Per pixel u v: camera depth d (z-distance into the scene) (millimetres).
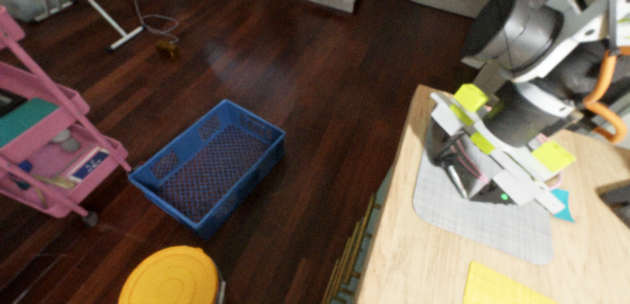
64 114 955
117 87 1690
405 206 388
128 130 1517
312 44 2112
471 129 349
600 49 240
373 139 1630
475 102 336
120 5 2180
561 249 372
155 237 1209
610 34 209
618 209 404
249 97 1737
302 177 1443
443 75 2034
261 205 1336
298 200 1367
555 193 414
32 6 1947
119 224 1228
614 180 446
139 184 1159
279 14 2312
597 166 460
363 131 1658
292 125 1637
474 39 272
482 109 362
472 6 2474
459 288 332
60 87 994
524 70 262
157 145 1478
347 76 1933
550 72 270
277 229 1276
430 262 346
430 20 2468
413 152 444
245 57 1956
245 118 1490
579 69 254
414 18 2464
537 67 249
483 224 380
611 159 471
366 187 1442
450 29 2410
